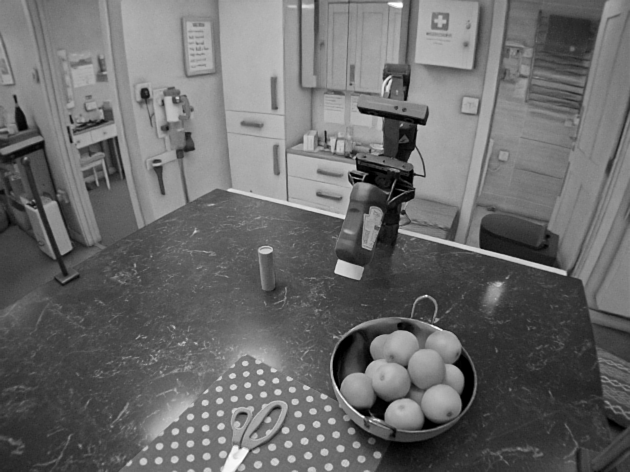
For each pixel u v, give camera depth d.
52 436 0.486
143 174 1.840
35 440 0.474
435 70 1.810
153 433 0.528
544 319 0.784
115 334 0.727
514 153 3.106
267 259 0.838
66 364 0.633
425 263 1.003
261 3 1.736
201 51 1.914
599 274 1.825
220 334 0.750
